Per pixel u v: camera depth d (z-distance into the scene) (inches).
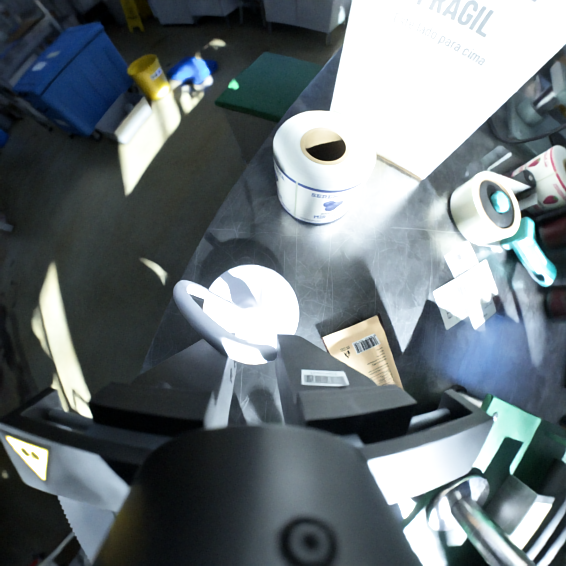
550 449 5.86
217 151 48.41
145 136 50.03
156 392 2.04
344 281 10.07
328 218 9.61
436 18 3.26
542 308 9.47
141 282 45.85
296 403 2.35
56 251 47.74
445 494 5.80
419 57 4.65
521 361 9.23
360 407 2.02
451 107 5.69
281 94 24.03
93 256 46.99
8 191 51.88
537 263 8.27
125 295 45.69
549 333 9.27
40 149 52.83
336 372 3.30
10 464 40.93
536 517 4.01
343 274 10.10
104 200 48.46
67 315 45.76
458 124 6.14
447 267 9.97
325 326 9.90
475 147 10.64
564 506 3.80
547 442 5.94
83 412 43.05
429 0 2.91
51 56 26.23
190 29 56.05
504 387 9.14
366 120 8.63
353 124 7.08
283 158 6.99
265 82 24.37
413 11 3.38
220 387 2.71
